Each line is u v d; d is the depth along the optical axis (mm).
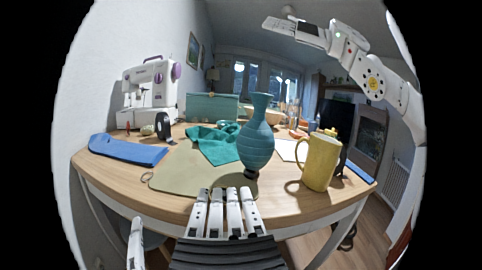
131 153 225
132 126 413
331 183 241
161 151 257
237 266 54
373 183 224
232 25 2281
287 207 176
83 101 137
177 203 156
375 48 670
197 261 53
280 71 4342
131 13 238
